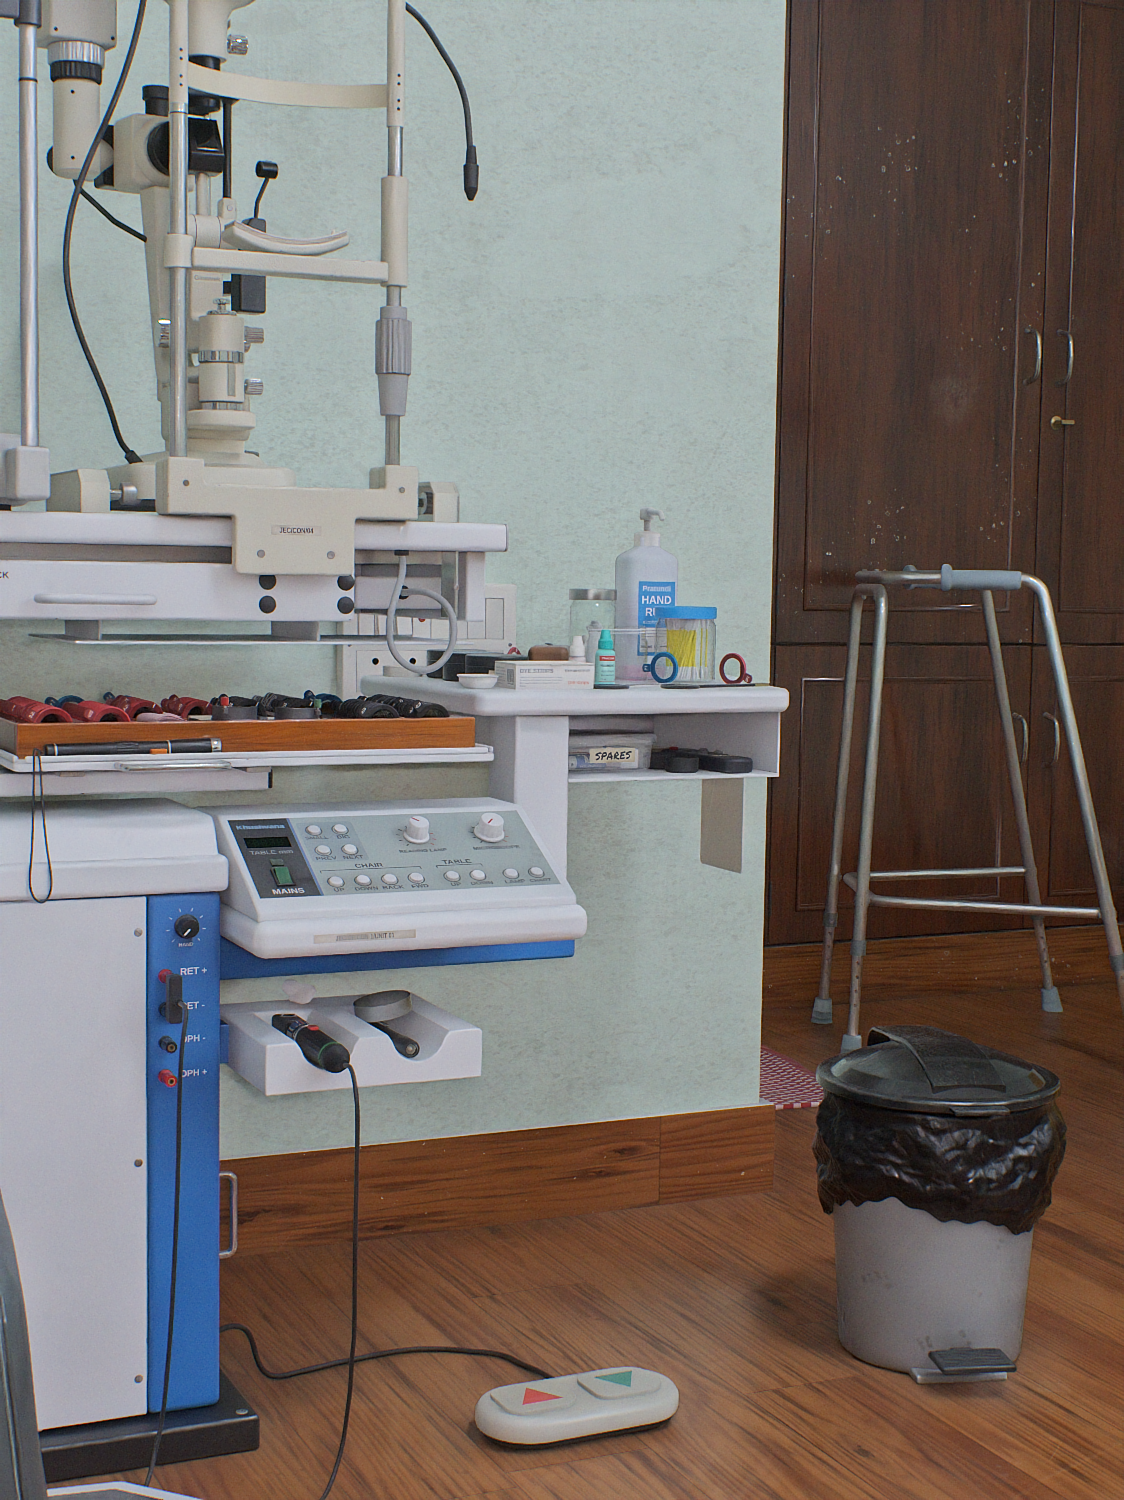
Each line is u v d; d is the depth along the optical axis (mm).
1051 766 4420
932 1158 2229
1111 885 4545
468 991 2767
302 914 1982
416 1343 2361
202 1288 2065
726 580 2873
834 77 4103
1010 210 4295
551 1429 2067
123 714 2061
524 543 2746
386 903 2019
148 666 2558
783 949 4216
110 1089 2010
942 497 4286
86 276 2489
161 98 2206
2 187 2441
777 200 2856
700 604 2860
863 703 4250
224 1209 2639
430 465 2684
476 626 2703
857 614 4003
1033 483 4375
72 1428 2025
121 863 1993
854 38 4114
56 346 2481
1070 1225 2834
